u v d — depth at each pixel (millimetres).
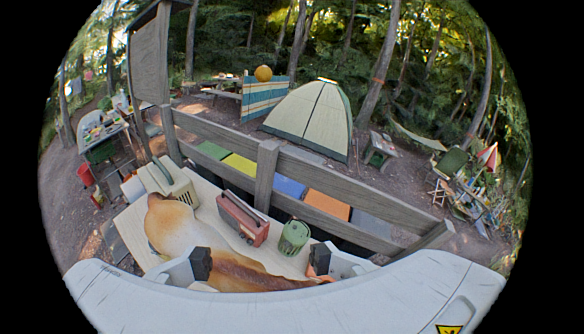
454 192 2585
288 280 80
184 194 473
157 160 445
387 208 482
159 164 433
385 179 2319
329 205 863
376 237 575
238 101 3007
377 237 574
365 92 4770
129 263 692
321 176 541
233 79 3232
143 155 1537
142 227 426
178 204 112
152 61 651
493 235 1376
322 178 543
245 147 631
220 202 481
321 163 2305
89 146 634
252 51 6688
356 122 4271
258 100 2949
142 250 363
